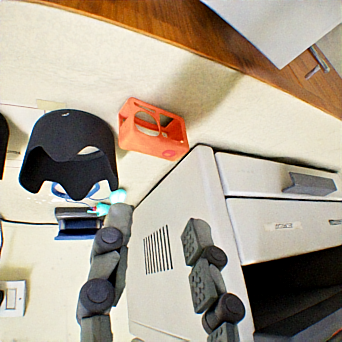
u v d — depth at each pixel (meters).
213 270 0.099
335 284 0.447
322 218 0.359
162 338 0.337
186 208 0.308
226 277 0.227
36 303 0.519
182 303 0.294
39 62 0.170
